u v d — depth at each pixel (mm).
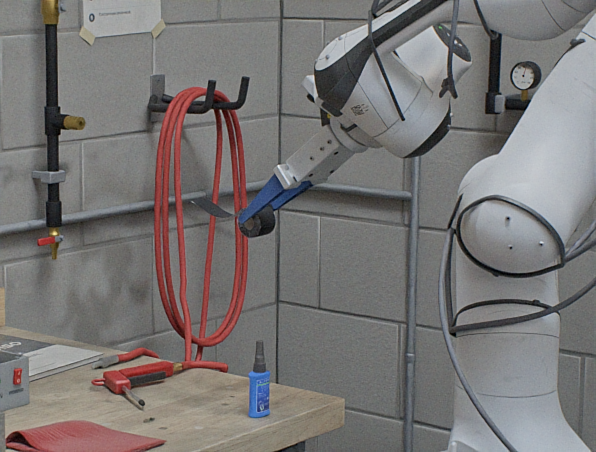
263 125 3549
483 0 1964
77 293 3178
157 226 3162
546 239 1713
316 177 2302
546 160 1743
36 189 3062
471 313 1833
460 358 1850
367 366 3529
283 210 3619
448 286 1893
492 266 1773
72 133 3114
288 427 2426
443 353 3399
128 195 3253
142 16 3219
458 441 1844
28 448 2259
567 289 3197
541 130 1762
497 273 1814
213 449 2299
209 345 3252
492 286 1851
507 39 3207
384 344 3493
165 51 3284
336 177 3513
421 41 2126
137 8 3205
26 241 3058
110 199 3216
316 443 3649
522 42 3188
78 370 2692
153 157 3296
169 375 2646
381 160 3433
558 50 3142
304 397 2531
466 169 3304
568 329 3208
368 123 2085
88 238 3182
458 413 1862
